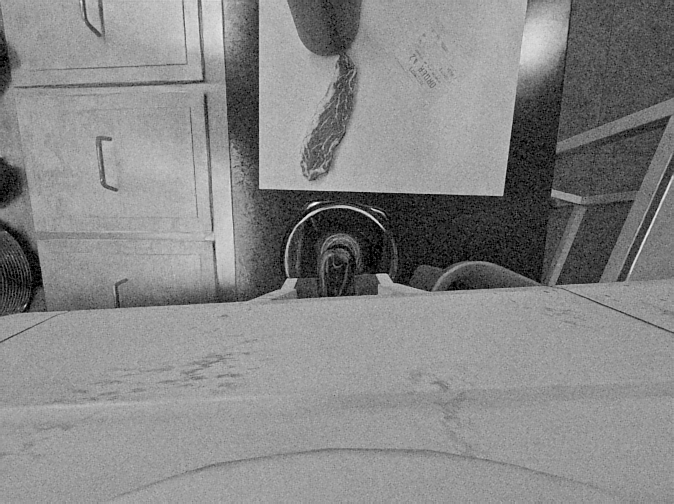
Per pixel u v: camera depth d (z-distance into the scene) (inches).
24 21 18.20
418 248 13.02
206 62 18.07
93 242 20.16
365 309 2.40
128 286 20.39
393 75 12.03
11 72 18.81
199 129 18.48
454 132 12.18
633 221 18.11
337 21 9.89
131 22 17.75
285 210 13.20
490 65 11.71
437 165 12.43
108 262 20.23
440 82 11.92
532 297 2.43
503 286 8.03
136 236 20.11
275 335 2.06
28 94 19.18
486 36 11.57
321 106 12.04
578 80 47.02
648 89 46.49
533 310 2.19
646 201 17.65
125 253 20.11
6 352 2.06
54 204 19.88
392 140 12.41
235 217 13.42
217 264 19.99
